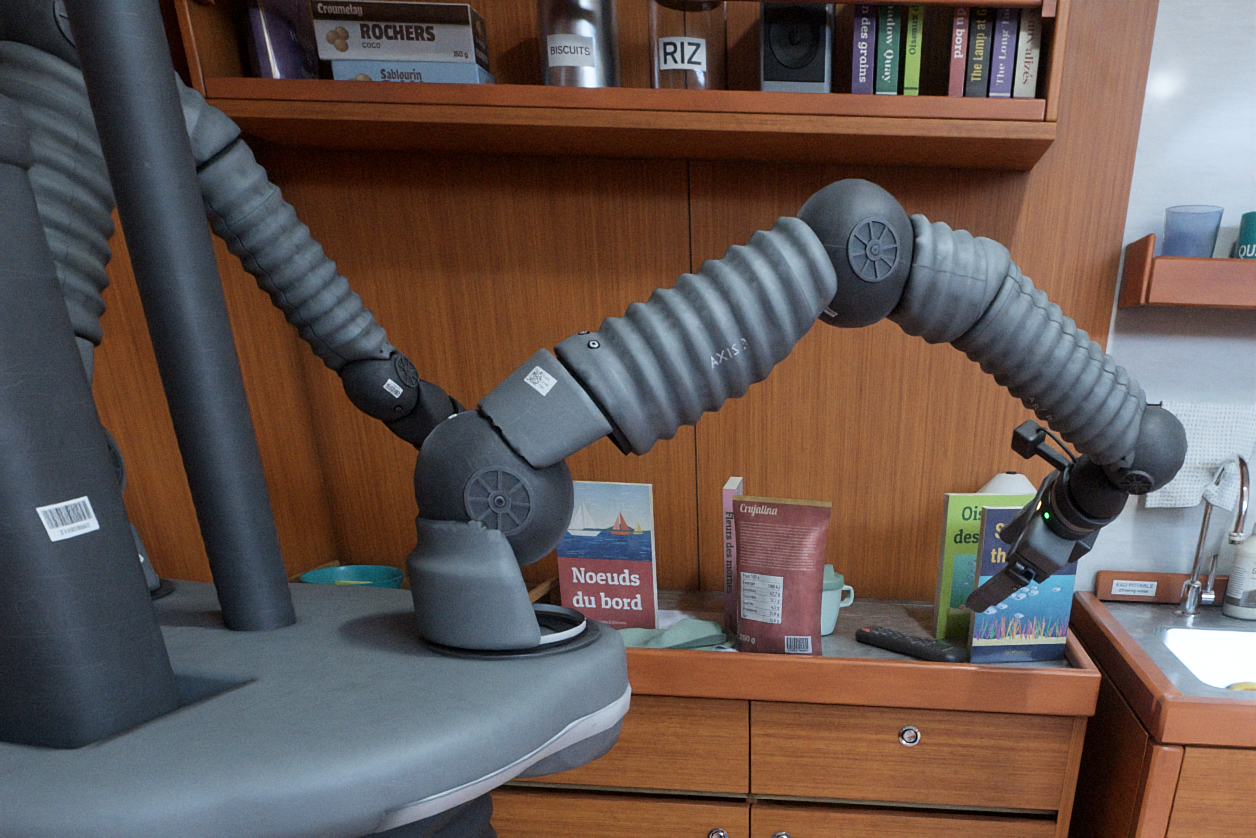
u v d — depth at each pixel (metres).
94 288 0.738
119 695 0.559
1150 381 1.423
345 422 1.516
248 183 0.807
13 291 0.474
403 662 0.667
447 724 0.575
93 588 0.535
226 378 0.652
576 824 1.339
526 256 1.396
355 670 0.647
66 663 0.535
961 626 1.375
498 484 0.635
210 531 0.687
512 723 0.606
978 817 1.309
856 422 1.472
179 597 0.805
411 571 0.668
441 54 1.199
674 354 0.646
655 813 1.323
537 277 1.407
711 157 1.301
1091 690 1.186
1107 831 1.264
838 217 0.648
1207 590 1.472
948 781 1.275
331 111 1.156
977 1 1.083
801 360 1.437
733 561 1.304
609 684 0.712
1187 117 1.276
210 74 1.162
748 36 1.264
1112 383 0.767
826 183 1.333
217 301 0.637
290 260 0.850
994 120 1.124
